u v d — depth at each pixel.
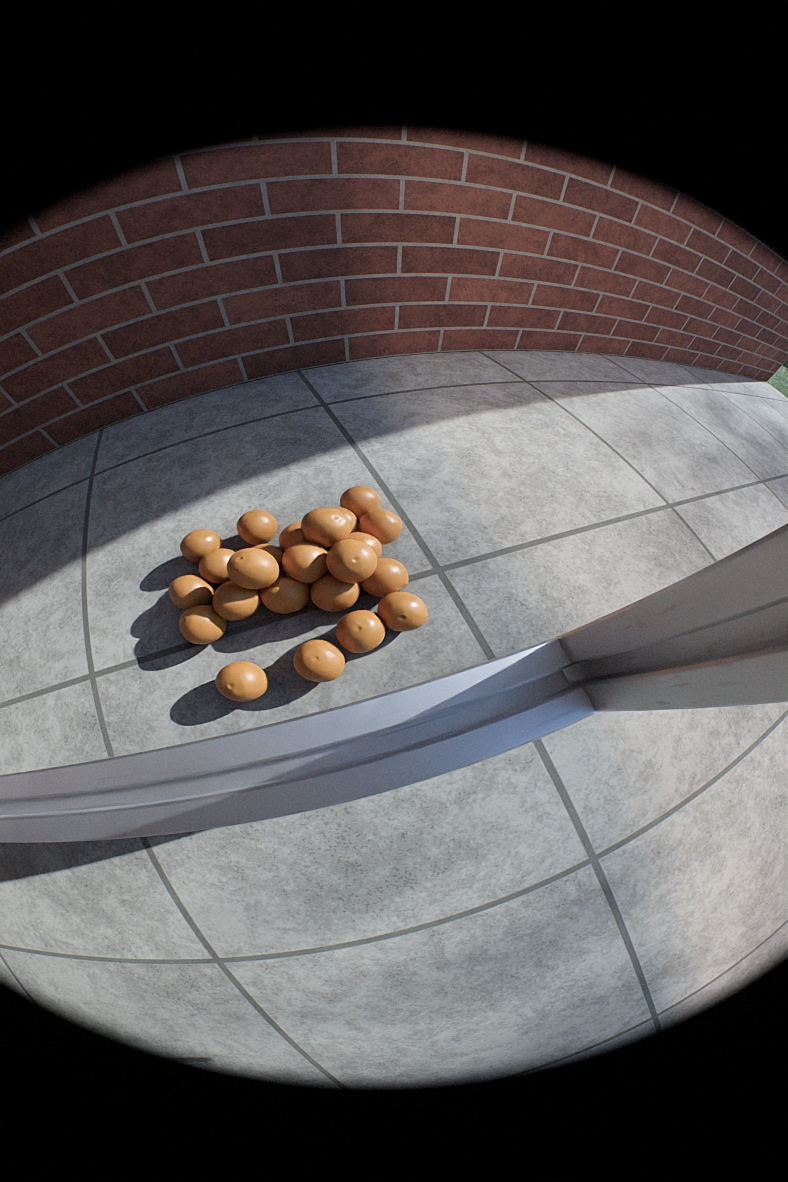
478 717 0.138
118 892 0.238
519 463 0.481
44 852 0.248
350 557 0.311
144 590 0.393
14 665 0.348
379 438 0.499
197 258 0.289
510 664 0.137
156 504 0.451
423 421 0.520
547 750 0.320
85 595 0.391
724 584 0.060
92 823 0.105
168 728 0.327
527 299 0.510
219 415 0.539
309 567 0.330
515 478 0.467
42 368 0.354
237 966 0.207
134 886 0.245
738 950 0.159
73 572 0.406
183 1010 0.160
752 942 0.160
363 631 0.321
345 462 0.476
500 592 0.392
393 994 0.194
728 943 0.171
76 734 0.317
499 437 0.507
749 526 0.453
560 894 0.248
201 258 0.291
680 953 0.181
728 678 0.064
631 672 0.110
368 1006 0.184
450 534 0.424
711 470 0.510
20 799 0.106
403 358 0.628
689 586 0.071
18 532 0.442
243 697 0.305
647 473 0.489
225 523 0.433
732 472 0.516
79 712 0.328
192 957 0.207
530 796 0.300
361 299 0.462
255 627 0.375
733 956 0.155
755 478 0.517
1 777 0.108
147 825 0.107
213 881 0.257
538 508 0.444
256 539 0.385
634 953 0.195
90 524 0.440
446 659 0.361
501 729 0.126
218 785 0.125
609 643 0.110
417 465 0.474
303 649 0.317
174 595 0.341
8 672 0.343
